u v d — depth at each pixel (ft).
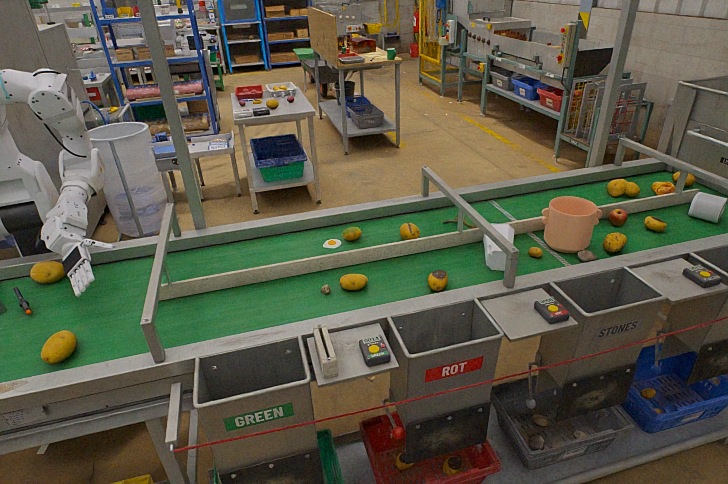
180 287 4.785
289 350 4.053
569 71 13.844
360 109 17.348
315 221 5.952
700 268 4.557
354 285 4.737
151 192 10.880
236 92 12.973
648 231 5.604
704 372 5.174
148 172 10.715
